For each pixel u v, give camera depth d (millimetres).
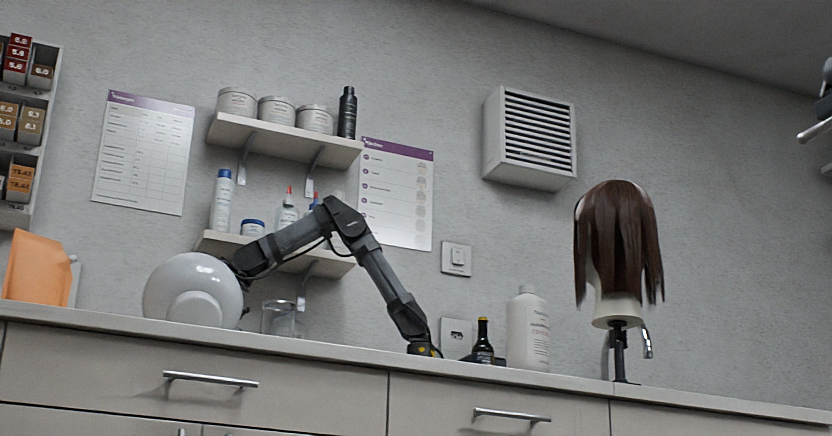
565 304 2772
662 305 2901
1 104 2169
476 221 2755
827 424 2275
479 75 2938
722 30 3113
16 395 1650
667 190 3063
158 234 2393
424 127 2798
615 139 3054
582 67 3105
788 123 3375
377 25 2858
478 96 2909
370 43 2827
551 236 2835
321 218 2255
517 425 1987
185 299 1888
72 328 1725
